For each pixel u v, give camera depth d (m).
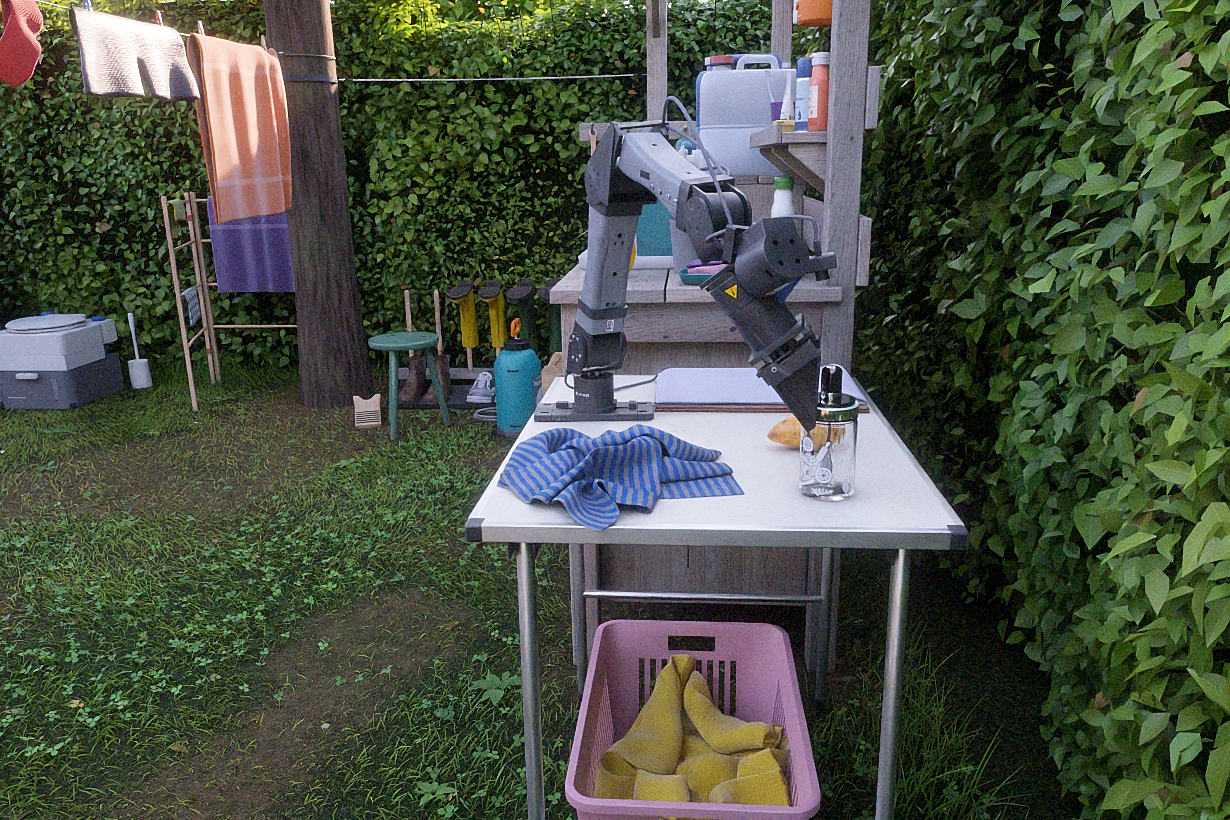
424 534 2.724
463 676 1.945
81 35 2.498
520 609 1.084
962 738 1.751
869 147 3.030
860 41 1.628
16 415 4.160
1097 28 1.238
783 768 1.482
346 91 4.571
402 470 3.292
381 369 5.001
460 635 2.168
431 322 4.871
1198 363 0.854
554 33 4.489
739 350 1.861
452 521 2.856
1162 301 0.989
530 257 4.813
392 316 4.845
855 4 1.612
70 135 4.875
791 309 1.781
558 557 2.583
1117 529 0.994
